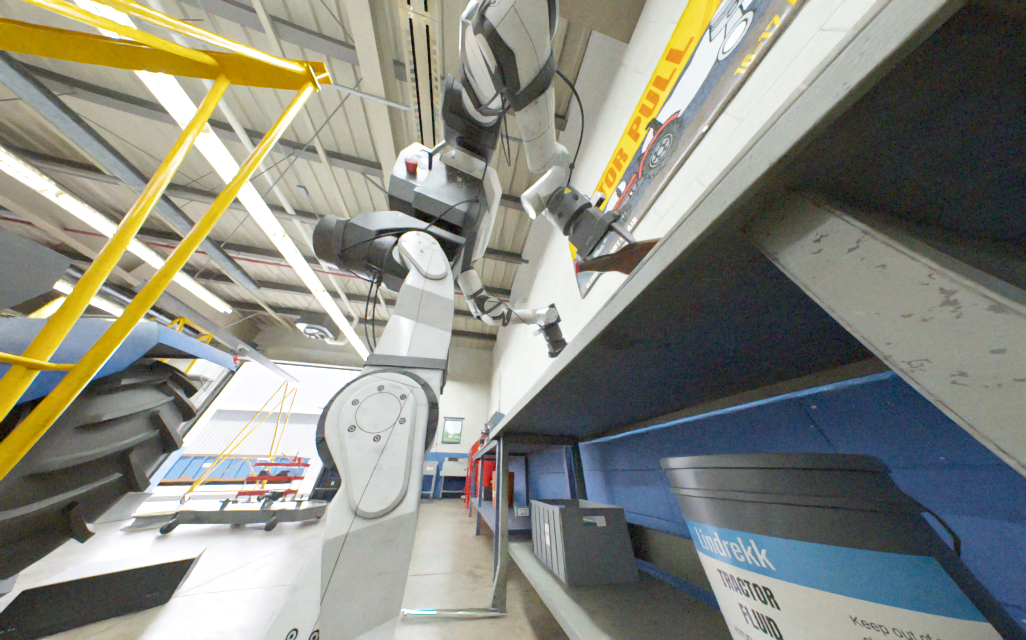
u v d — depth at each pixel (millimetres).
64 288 4479
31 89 2452
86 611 1058
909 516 299
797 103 176
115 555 1906
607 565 822
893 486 320
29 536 918
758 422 732
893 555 277
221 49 2347
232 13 2473
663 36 1425
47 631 1011
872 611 266
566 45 2748
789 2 812
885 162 211
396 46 2766
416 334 372
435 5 1713
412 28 1782
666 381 676
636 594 729
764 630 314
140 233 4798
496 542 1465
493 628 958
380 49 2578
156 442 1166
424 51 1903
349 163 3555
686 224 253
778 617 304
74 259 5406
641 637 537
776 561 313
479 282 885
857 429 558
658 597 716
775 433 691
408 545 219
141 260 4953
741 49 940
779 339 467
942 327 149
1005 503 422
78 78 3144
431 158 572
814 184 225
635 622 590
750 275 323
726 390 735
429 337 377
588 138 2342
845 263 187
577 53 2782
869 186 228
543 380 647
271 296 6614
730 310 390
